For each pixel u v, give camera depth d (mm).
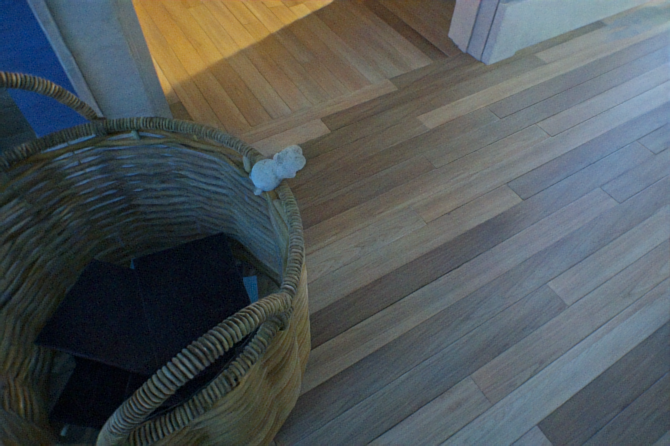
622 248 900
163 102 979
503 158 1044
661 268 873
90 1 646
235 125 1080
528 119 1133
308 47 1294
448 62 1273
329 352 748
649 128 1128
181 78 1185
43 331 637
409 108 1143
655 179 1020
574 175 1019
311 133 1073
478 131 1099
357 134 1077
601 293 835
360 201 950
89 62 705
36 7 609
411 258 867
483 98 1179
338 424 680
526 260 874
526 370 741
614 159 1055
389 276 841
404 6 1456
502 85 1216
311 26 1363
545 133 1103
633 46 1358
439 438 673
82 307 664
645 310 817
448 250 881
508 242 898
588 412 704
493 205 956
